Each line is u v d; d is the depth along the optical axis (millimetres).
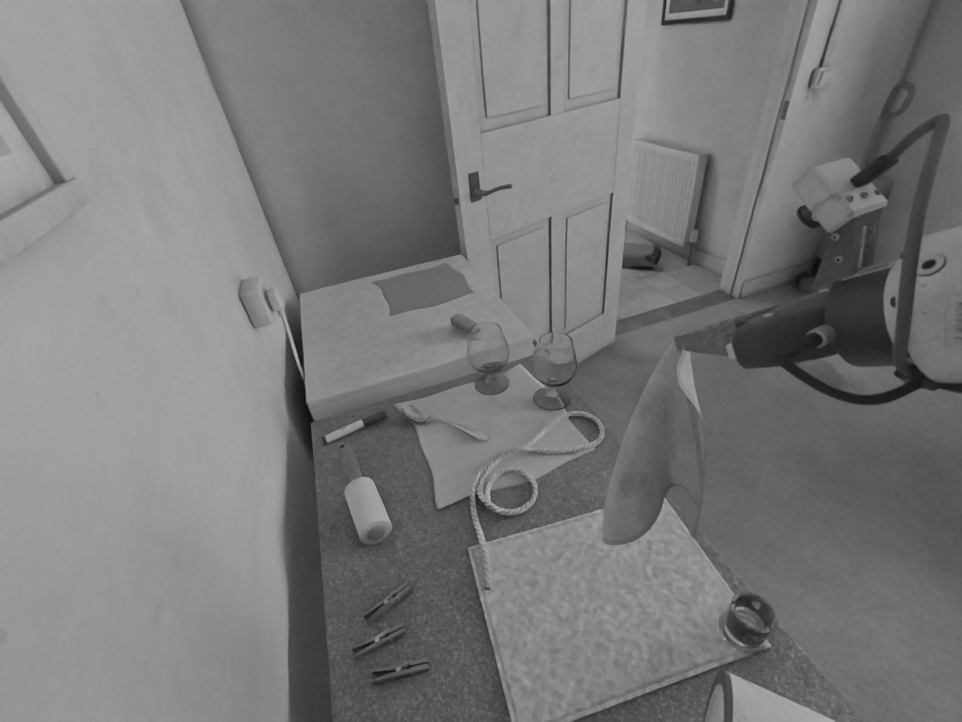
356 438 906
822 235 2705
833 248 256
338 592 653
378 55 1456
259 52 1349
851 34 2027
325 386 1040
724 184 2749
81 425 341
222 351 709
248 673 482
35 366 313
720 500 1642
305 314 1338
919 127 220
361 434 914
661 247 3438
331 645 596
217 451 575
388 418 945
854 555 1436
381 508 714
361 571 675
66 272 379
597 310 2267
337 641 599
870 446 1768
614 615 586
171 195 691
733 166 2654
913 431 1805
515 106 1463
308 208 1629
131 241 513
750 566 1441
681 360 382
